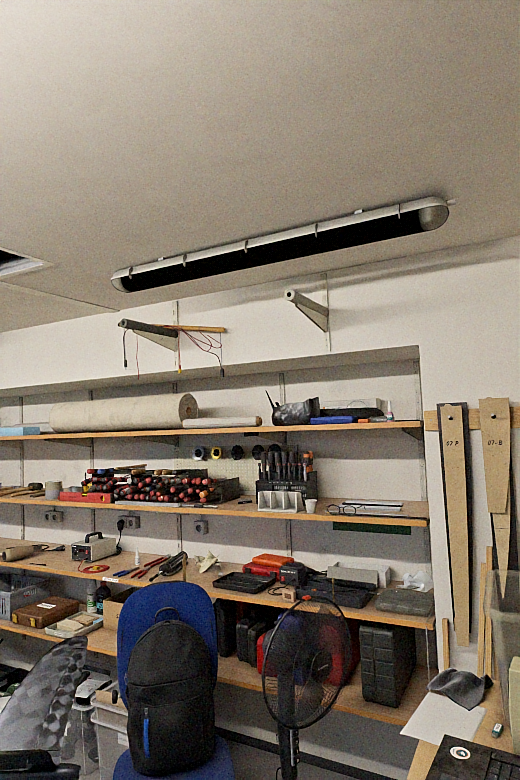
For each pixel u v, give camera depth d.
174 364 2.443
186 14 0.757
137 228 1.564
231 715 2.779
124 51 0.827
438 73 0.911
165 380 2.974
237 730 2.758
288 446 2.645
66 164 1.170
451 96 0.979
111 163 1.174
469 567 1.775
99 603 3.103
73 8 0.738
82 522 3.364
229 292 2.323
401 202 1.454
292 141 1.113
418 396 2.353
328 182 1.313
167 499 2.546
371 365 2.475
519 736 1.069
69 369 2.801
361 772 2.427
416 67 0.893
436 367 1.881
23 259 1.879
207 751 1.845
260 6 0.748
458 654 1.812
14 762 1.117
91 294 2.307
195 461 2.921
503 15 0.784
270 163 1.204
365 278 2.021
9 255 3.081
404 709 1.965
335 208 1.477
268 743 2.664
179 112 0.994
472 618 1.795
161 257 1.841
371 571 2.297
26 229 1.536
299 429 2.135
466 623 1.748
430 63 0.885
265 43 0.822
